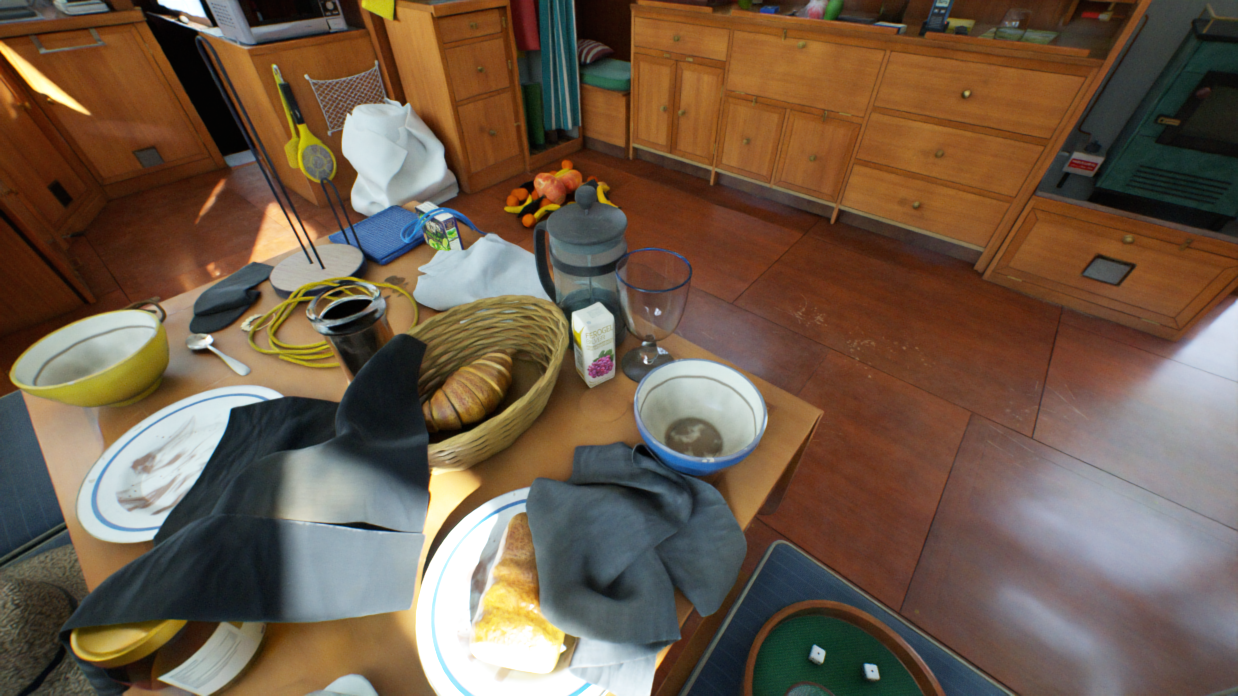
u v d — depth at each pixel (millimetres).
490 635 353
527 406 497
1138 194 1591
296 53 2150
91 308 1893
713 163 2613
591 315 543
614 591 403
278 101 2175
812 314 1838
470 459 494
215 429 549
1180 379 1576
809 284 1983
